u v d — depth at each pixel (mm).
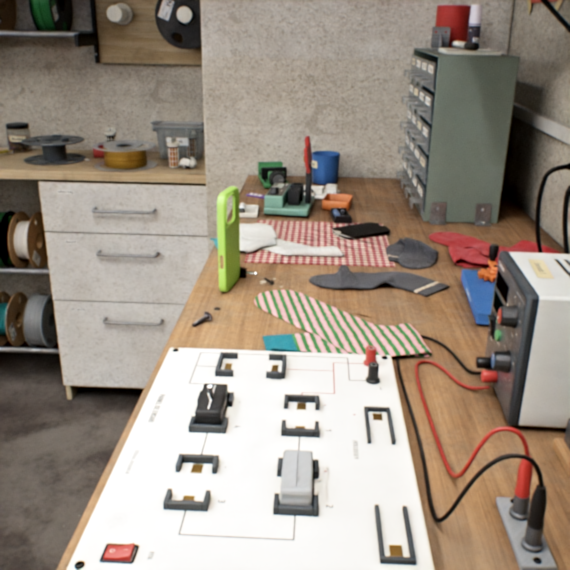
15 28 2310
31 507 1883
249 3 1661
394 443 631
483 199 1379
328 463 604
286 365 774
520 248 1226
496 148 1339
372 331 890
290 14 1666
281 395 712
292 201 1432
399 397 716
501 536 544
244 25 1681
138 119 2405
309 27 1675
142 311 2248
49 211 2134
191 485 573
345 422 666
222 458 609
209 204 1857
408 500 559
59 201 2120
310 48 1693
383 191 1644
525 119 1469
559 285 657
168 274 2194
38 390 2471
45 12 2080
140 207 2114
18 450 2128
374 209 1485
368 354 771
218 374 747
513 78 1289
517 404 672
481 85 1297
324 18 1666
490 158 1347
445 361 824
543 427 692
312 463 572
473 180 1365
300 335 880
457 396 747
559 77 1312
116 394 2453
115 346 2302
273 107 1751
